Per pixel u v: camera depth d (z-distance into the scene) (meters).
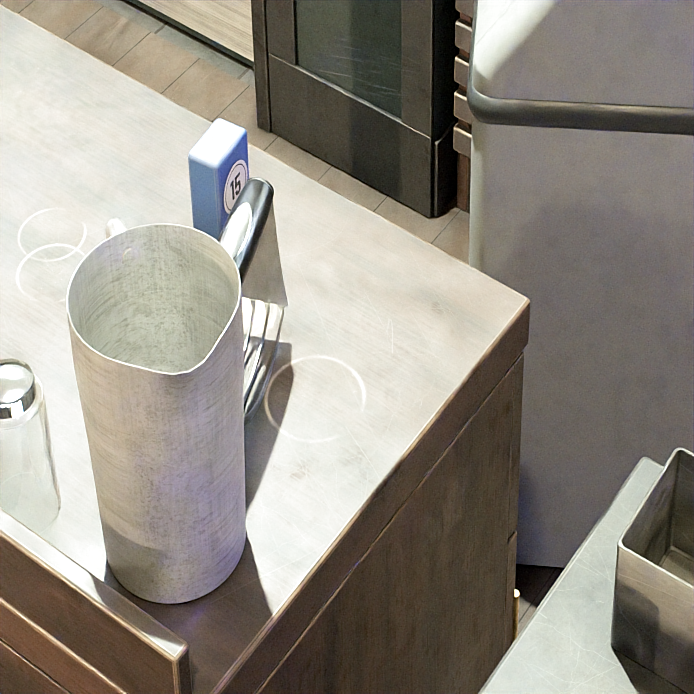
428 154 3.045
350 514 1.420
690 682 1.379
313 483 1.441
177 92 3.346
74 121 1.734
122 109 1.744
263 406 1.495
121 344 1.368
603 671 1.402
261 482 1.443
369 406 1.492
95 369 1.258
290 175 1.678
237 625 1.355
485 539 1.642
